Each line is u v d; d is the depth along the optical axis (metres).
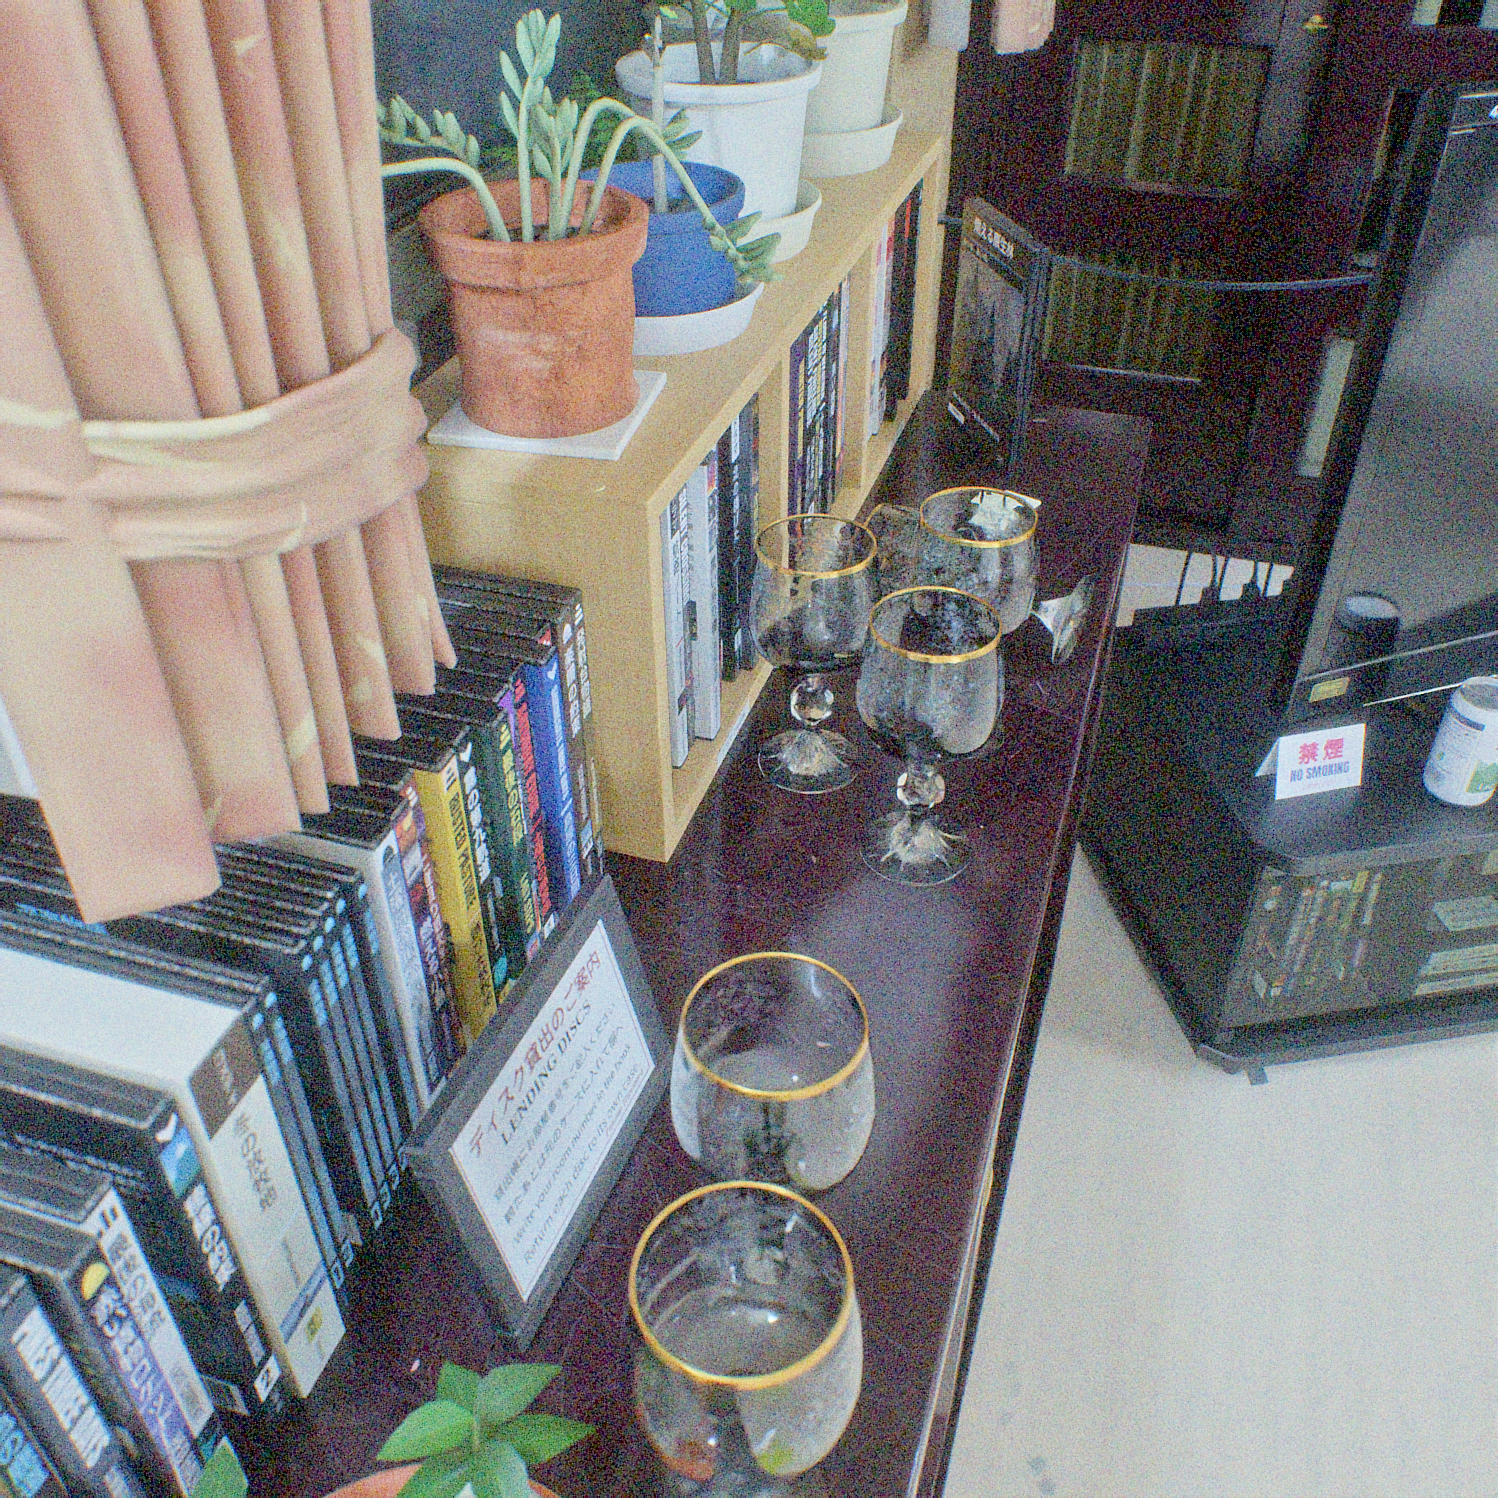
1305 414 2.328
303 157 0.418
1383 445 1.226
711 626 0.824
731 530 0.856
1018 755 0.888
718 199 0.836
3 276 0.335
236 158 0.397
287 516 0.420
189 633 0.428
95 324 0.367
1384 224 2.416
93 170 0.344
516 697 0.633
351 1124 0.555
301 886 0.518
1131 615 2.368
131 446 0.376
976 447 1.234
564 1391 0.563
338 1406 0.558
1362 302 2.204
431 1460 0.442
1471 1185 1.484
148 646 0.406
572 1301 0.593
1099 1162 1.508
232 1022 0.463
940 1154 0.651
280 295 0.418
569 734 0.701
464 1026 0.672
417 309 1.376
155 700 0.414
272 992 0.486
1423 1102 1.569
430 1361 0.573
